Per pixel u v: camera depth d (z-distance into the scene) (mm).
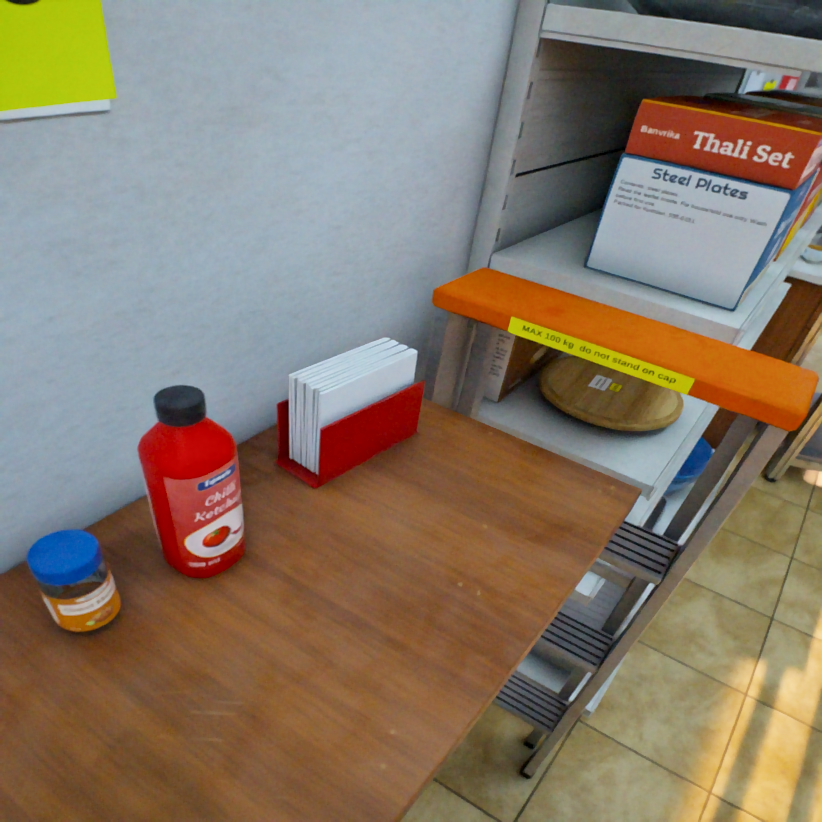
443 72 623
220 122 450
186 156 443
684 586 1752
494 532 586
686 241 748
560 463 684
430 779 405
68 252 409
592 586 1120
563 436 988
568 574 550
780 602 1730
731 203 699
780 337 1861
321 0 462
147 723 403
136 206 432
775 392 597
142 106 397
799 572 1836
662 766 1306
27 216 375
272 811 365
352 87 536
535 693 1157
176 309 507
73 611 426
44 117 353
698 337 686
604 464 937
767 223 689
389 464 655
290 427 609
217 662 446
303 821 362
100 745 387
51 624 458
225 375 595
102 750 385
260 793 374
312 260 612
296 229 572
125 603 480
